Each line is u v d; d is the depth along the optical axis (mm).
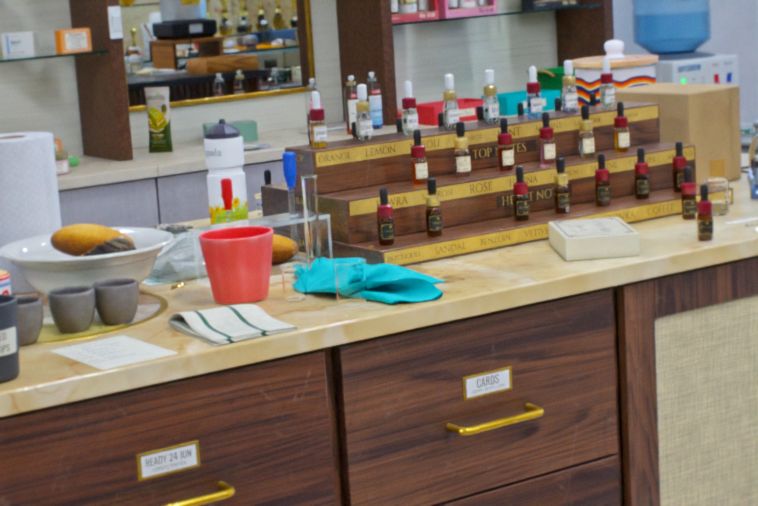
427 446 2289
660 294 2498
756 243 2580
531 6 5468
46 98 4744
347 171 2658
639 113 2987
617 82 3378
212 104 5040
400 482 2271
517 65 5667
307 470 2184
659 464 2540
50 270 2299
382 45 5053
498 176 2715
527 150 2855
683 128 3077
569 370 2416
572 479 2444
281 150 4675
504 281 2365
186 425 2076
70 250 2357
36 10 4696
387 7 5043
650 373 2506
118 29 4551
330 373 2209
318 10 5206
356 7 5141
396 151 2705
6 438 1945
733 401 2621
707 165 3107
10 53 4565
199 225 3036
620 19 5915
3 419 1941
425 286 2293
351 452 2220
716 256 2535
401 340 2243
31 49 4551
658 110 3012
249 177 4645
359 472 2231
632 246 2485
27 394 1939
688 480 2587
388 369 2237
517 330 2353
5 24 4651
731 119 3139
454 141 2719
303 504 2187
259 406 2132
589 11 5581
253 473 2139
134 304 2236
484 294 2296
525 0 5488
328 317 2205
